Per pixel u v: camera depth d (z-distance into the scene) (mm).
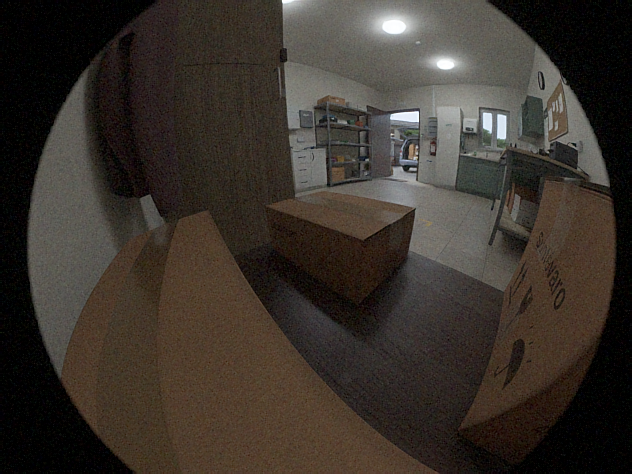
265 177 842
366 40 1591
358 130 3969
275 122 757
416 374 130
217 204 734
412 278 261
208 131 580
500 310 166
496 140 2356
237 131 661
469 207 2086
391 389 122
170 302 79
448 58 1513
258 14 371
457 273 256
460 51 1174
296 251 297
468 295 208
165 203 254
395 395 116
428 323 182
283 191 942
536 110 782
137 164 194
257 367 52
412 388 118
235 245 864
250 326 69
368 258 197
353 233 192
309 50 1937
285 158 874
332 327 195
